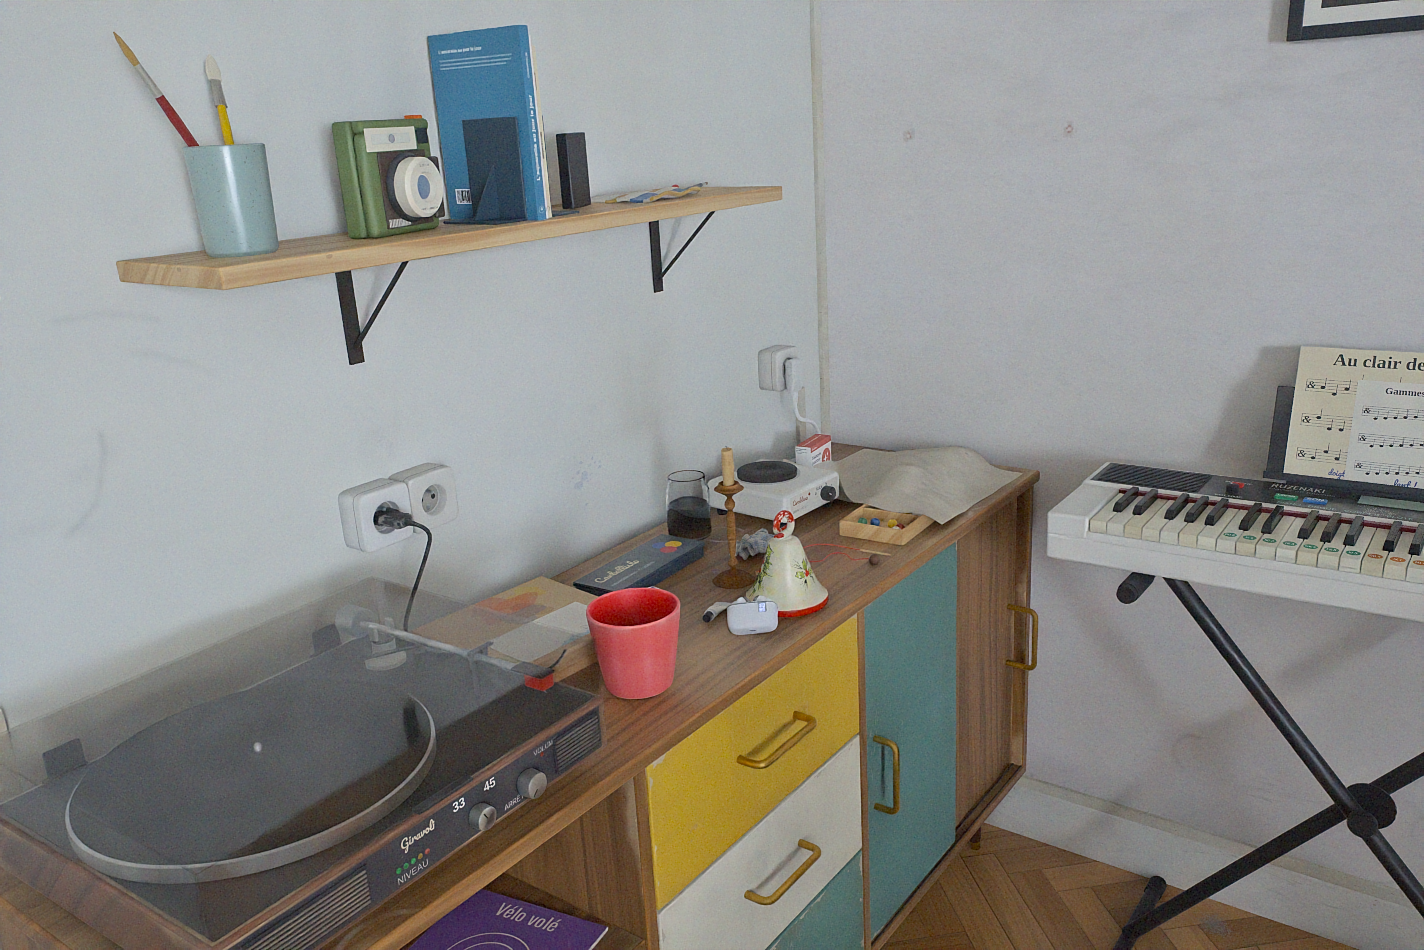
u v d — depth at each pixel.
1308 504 1.586
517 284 1.539
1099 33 1.757
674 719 1.231
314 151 1.270
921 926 1.989
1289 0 1.602
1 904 1.003
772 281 2.027
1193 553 1.524
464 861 1.015
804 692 1.437
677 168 1.775
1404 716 1.766
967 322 2.012
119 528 1.153
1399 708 1.767
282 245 1.187
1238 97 1.670
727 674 1.323
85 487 1.121
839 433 2.233
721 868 1.335
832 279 2.150
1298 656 1.833
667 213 1.490
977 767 2.012
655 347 1.790
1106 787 2.099
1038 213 1.886
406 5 1.342
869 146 2.032
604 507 1.743
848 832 1.589
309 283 1.287
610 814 1.216
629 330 1.735
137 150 1.119
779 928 1.466
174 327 1.170
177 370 1.179
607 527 1.755
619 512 1.773
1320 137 1.624
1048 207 1.874
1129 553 1.575
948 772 1.867
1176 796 2.022
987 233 1.947
